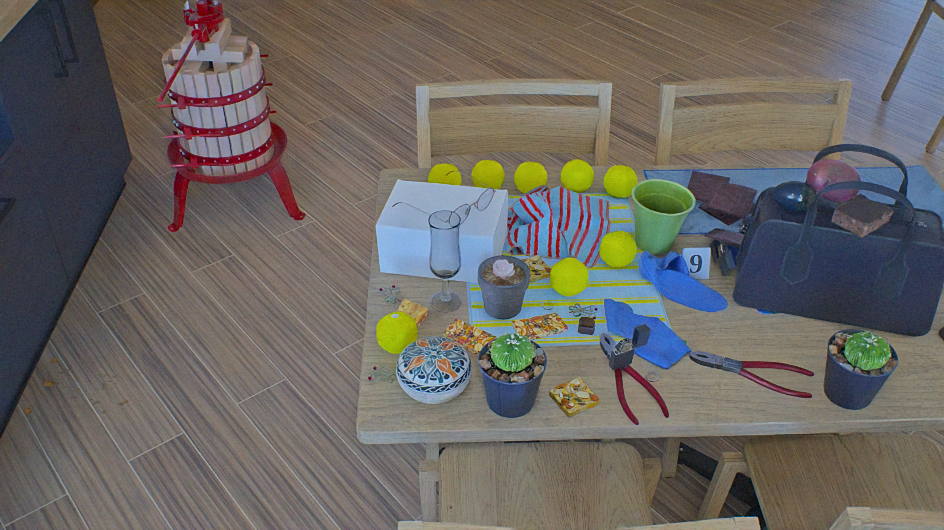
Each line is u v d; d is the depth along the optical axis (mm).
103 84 2916
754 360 1485
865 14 4555
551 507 1599
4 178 2249
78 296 2750
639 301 1598
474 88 2091
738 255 1645
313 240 2988
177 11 4498
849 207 1453
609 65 4053
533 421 1375
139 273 2841
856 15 4543
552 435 1374
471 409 1394
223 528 2095
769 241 1489
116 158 3023
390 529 2098
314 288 2791
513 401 1348
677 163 3394
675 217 1632
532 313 1569
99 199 2872
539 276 1636
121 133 3073
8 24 2233
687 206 1682
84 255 2866
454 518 1578
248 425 2346
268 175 3301
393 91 3833
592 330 1520
